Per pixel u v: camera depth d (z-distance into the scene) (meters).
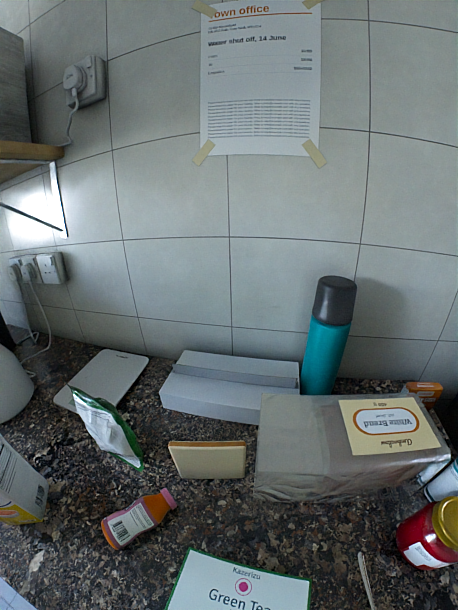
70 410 0.407
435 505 0.166
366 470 0.219
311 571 0.183
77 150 0.402
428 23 0.177
